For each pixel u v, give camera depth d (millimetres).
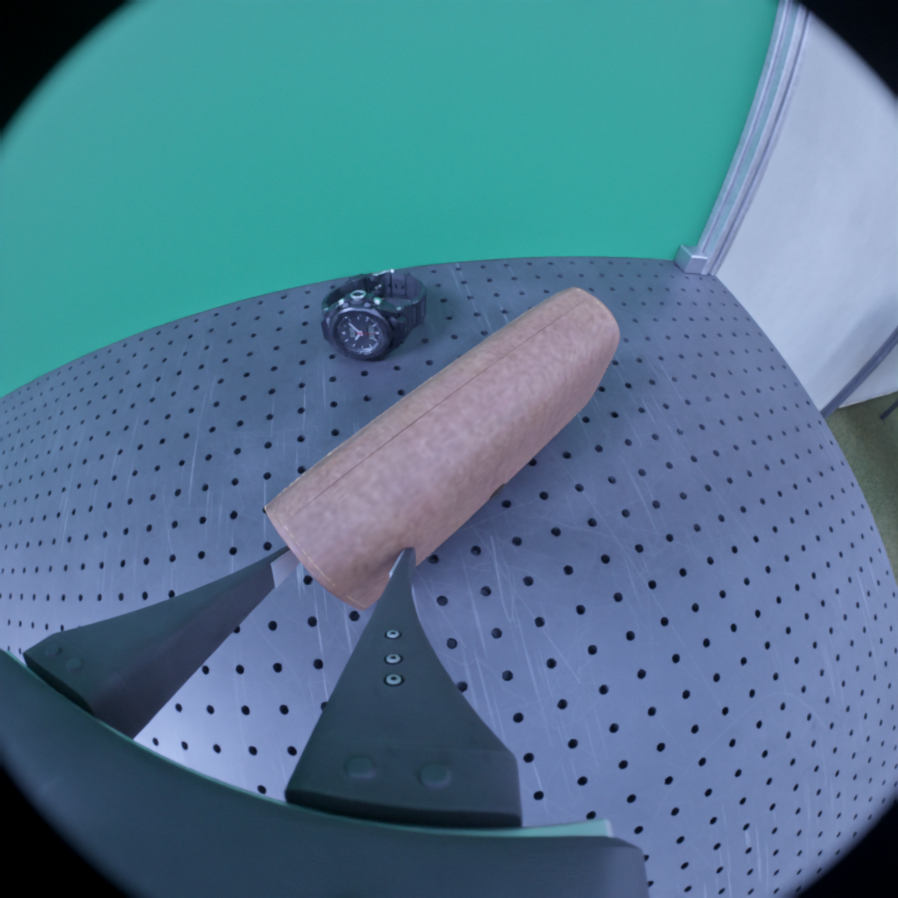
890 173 278
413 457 137
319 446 256
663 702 175
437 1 147
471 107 233
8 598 162
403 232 328
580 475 251
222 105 176
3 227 136
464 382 152
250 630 191
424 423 143
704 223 362
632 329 331
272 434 259
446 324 321
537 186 309
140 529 215
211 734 154
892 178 286
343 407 273
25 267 185
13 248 161
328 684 179
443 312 329
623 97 230
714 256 375
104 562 198
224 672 175
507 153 276
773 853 100
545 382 163
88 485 228
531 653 193
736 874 96
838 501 243
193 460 246
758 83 190
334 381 293
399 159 264
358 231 316
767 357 330
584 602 208
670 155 283
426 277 356
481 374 155
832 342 783
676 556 222
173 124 170
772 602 202
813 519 234
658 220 357
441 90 216
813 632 187
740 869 98
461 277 358
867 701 147
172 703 159
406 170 274
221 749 150
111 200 194
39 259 190
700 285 387
